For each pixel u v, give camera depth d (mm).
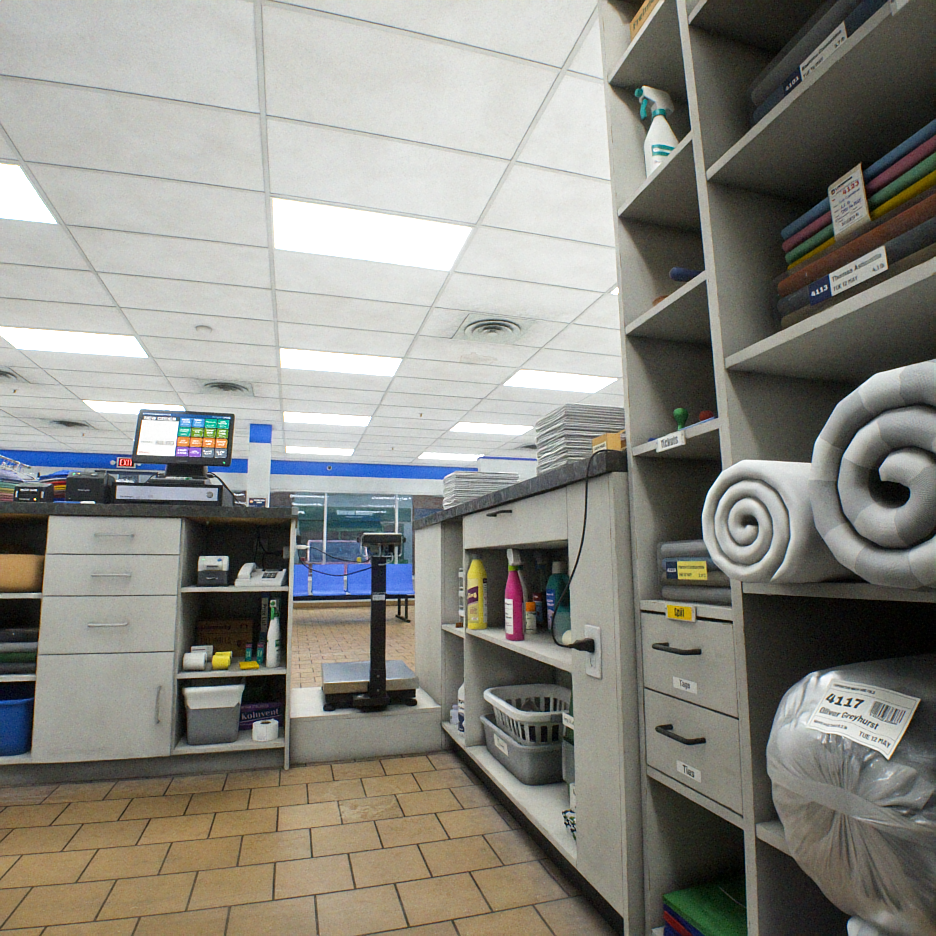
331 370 6195
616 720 1219
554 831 1516
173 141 2767
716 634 993
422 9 2111
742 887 1121
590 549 1359
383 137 2784
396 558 11910
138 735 2197
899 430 545
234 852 1646
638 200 1296
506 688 2282
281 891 1444
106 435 9128
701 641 1030
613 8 1466
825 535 628
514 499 1821
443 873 1540
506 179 3120
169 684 2257
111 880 1469
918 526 524
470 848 1681
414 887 1470
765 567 726
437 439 9723
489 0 2078
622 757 1190
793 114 824
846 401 605
